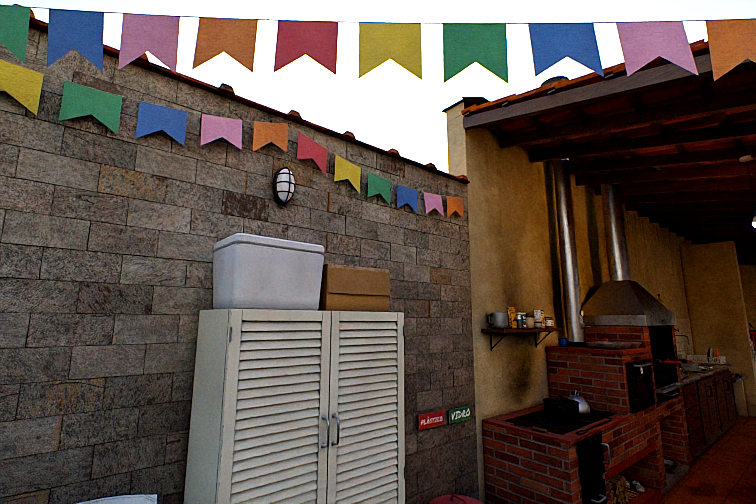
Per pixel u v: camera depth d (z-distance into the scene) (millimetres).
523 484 2546
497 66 971
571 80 2474
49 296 1392
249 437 1349
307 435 1488
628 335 3631
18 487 1276
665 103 2593
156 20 1042
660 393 3532
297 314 1527
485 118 3019
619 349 3259
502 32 982
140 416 1516
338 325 1642
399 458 1758
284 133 2048
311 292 1675
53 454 1341
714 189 3936
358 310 1819
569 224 3807
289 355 1486
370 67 980
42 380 1349
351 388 1652
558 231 3904
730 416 5328
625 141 3182
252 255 1509
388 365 1805
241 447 1329
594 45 951
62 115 1454
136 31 1041
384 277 1930
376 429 1712
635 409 3056
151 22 1042
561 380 3429
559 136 3081
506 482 2641
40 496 1307
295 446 1453
